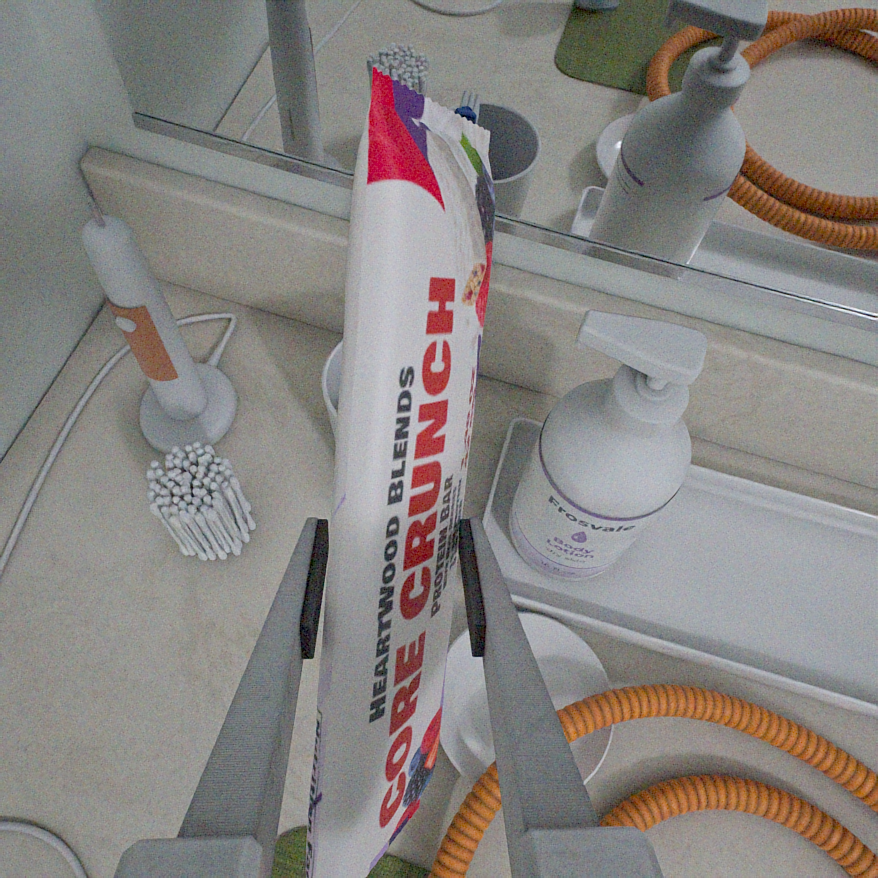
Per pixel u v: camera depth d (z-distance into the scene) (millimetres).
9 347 461
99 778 403
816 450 490
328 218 458
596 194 383
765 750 431
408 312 118
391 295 115
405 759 148
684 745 429
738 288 406
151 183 461
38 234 457
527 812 90
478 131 141
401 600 133
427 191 117
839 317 404
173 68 397
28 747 407
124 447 489
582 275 445
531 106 352
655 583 467
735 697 423
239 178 462
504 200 405
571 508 369
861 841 413
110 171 463
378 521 124
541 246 434
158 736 413
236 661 433
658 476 349
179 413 476
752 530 487
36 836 387
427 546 137
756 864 405
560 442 358
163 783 403
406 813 157
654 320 301
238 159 448
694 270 407
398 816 152
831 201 349
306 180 446
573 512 371
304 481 487
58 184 461
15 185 427
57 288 489
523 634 119
